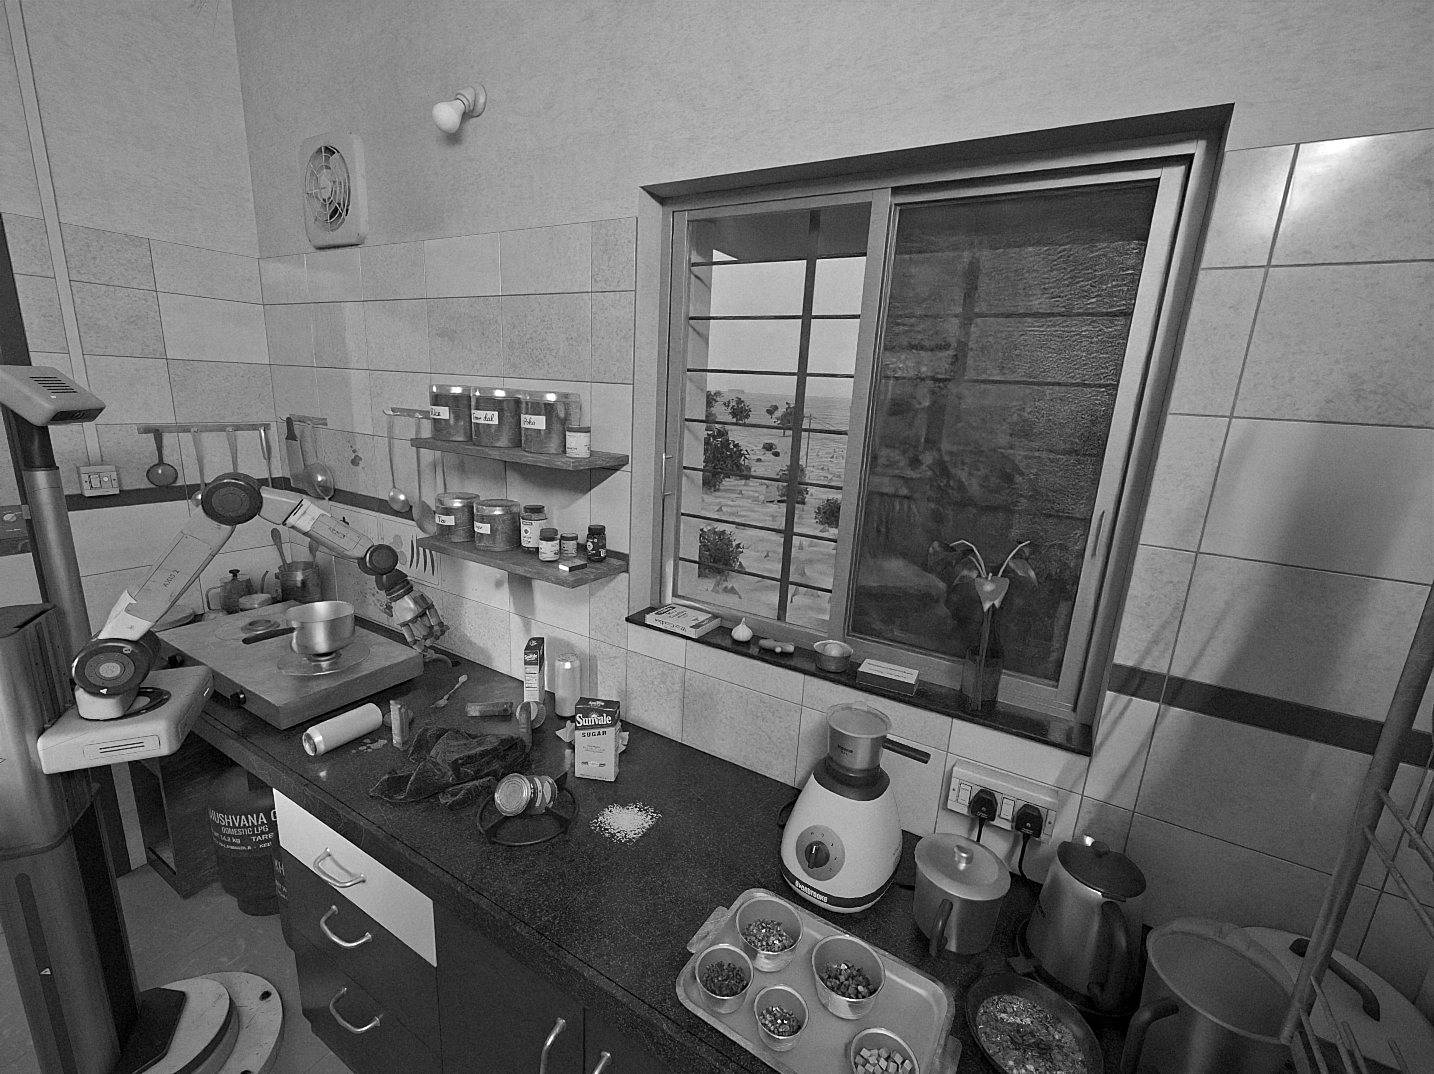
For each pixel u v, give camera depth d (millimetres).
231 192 2020
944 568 1197
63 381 1261
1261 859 953
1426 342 771
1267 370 851
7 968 1738
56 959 1250
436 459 1808
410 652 1738
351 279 1864
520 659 1773
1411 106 749
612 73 1297
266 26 1871
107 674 1214
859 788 1056
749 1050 799
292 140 1905
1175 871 1016
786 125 1133
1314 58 783
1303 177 801
